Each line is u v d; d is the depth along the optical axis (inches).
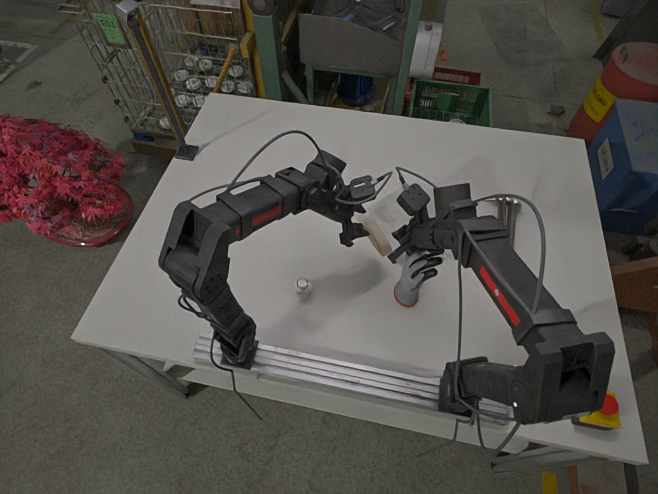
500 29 116.74
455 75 97.59
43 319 69.86
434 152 49.15
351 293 39.00
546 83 102.88
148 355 36.20
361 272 40.24
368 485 55.59
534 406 17.96
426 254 31.66
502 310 20.68
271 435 59.24
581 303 38.02
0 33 120.17
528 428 32.24
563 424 32.35
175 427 60.05
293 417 60.53
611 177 70.49
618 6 116.57
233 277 40.18
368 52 62.84
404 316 37.62
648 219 72.55
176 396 60.25
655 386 62.07
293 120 52.77
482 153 48.92
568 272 39.85
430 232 28.10
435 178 46.86
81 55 113.18
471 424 32.47
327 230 43.10
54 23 122.73
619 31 102.25
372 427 59.59
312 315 37.83
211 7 106.90
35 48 115.51
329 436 59.03
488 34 115.47
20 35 119.38
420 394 32.65
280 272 40.40
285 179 26.51
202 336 35.67
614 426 30.37
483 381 24.32
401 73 60.16
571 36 114.21
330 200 30.32
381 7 76.02
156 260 41.42
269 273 40.36
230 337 29.45
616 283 60.73
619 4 116.12
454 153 49.00
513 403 19.82
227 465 57.21
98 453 58.33
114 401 62.23
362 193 30.22
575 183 46.09
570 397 17.88
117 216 77.39
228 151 49.85
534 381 17.65
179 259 21.41
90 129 96.32
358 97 82.40
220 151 49.88
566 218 43.43
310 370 33.85
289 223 43.69
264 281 39.88
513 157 48.47
